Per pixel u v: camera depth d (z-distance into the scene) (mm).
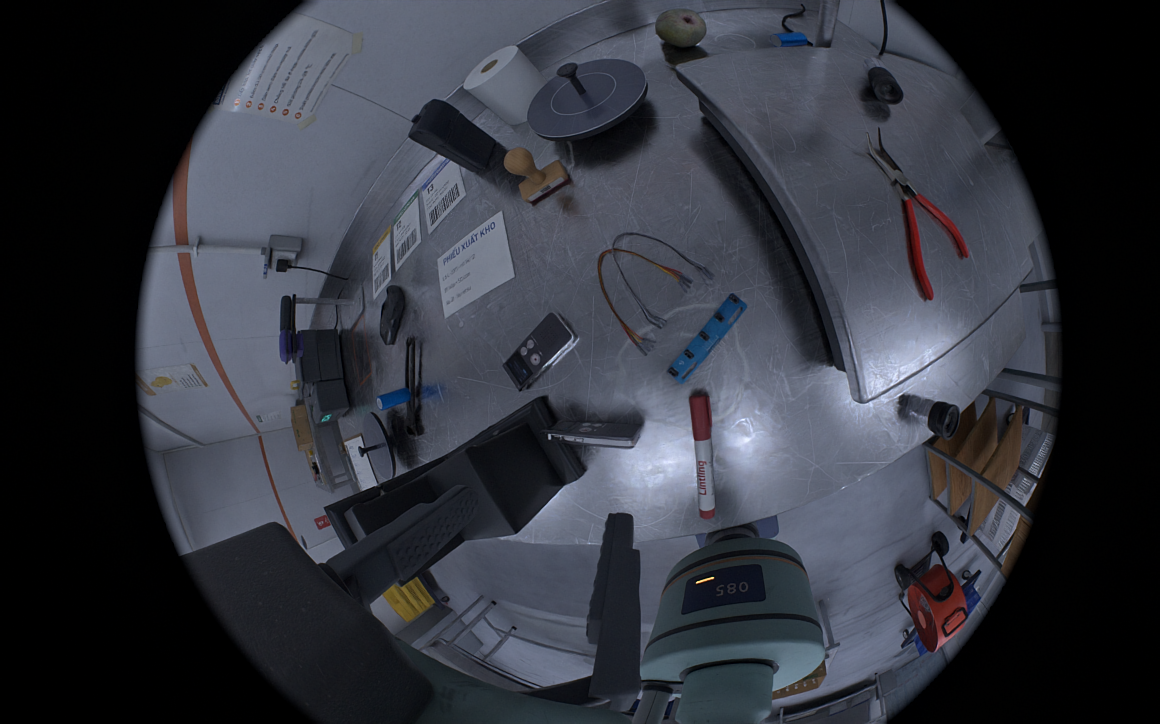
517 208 302
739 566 338
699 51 186
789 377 209
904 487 634
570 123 224
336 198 355
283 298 307
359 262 514
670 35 165
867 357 123
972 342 92
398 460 472
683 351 239
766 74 115
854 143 99
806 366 201
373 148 309
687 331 242
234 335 341
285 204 242
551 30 192
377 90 189
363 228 438
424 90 253
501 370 325
